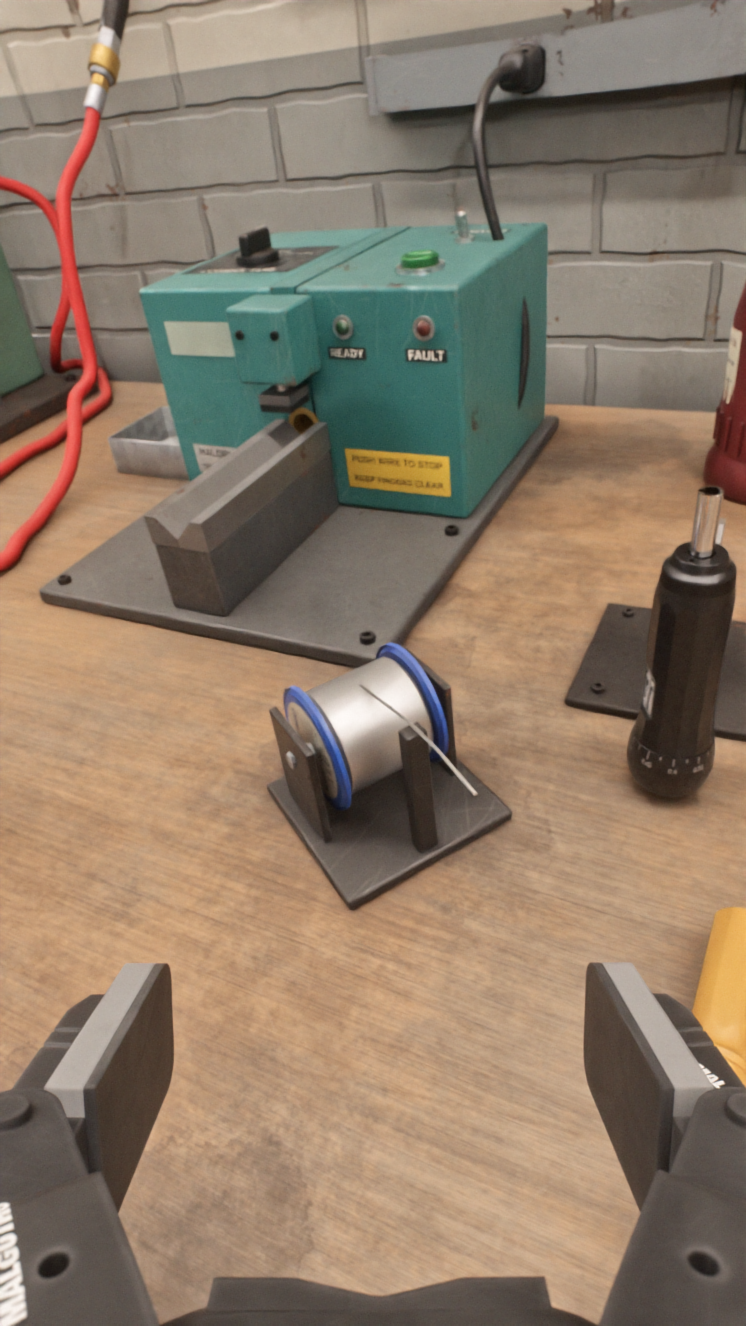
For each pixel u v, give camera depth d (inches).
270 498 21.52
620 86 24.31
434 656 19.22
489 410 23.32
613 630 18.85
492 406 23.49
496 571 21.97
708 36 22.87
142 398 37.29
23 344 37.61
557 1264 9.47
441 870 14.21
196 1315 2.73
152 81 31.56
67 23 31.76
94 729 18.45
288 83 29.46
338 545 23.16
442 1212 10.05
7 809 16.68
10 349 37.04
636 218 27.31
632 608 19.46
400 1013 12.22
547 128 26.83
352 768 13.70
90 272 38.31
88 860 15.33
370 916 13.63
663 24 23.11
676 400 30.31
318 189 31.37
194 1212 10.34
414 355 21.17
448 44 26.59
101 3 30.76
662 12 22.99
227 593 20.55
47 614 22.76
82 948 13.78
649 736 14.12
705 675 12.97
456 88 26.21
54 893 14.79
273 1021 12.35
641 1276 2.59
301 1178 10.55
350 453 23.83
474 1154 10.56
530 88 24.88
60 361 37.63
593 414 29.85
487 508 23.93
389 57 26.49
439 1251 9.72
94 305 39.37
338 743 13.56
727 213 26.07
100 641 21.35
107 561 23.88
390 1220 10.05
